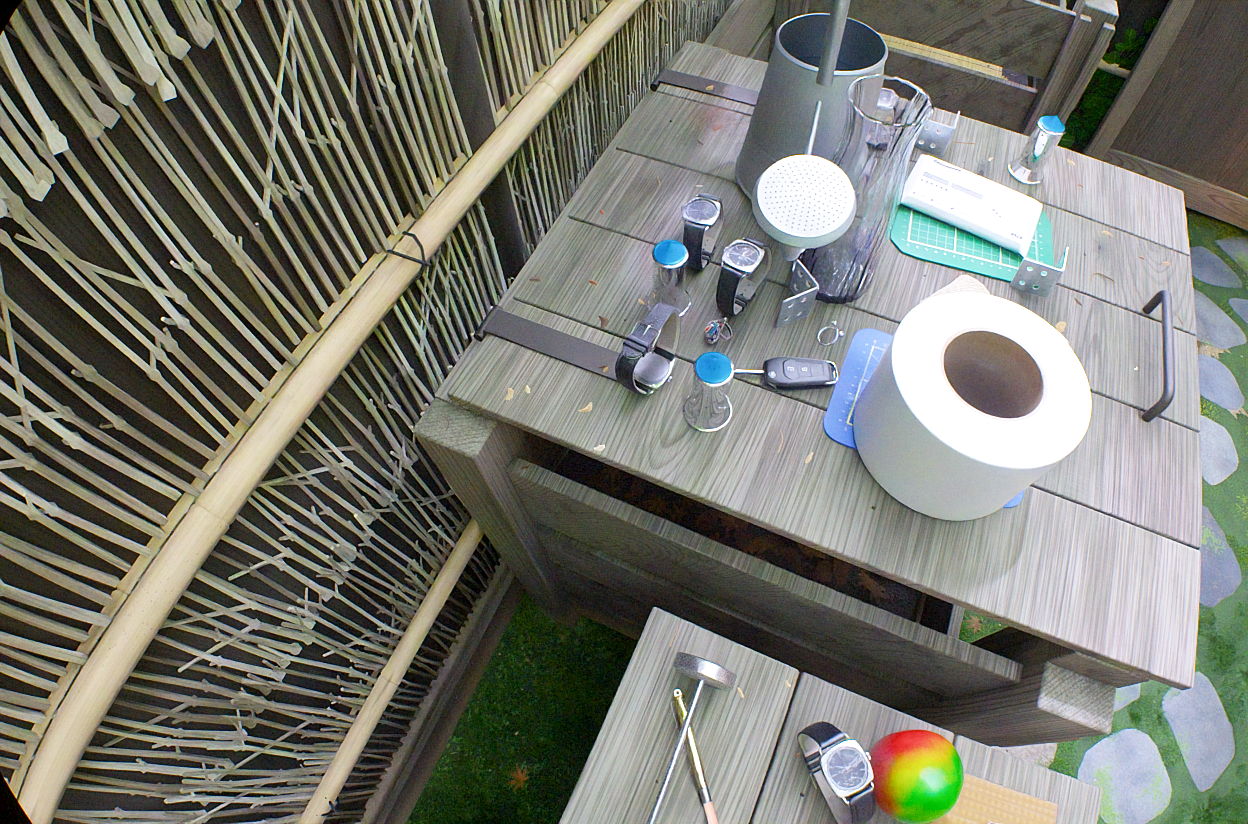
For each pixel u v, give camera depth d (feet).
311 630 2.373
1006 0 3.740
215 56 1.298
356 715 3.008
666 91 2.634
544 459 3.168
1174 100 5.312
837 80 1.822
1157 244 2.193
